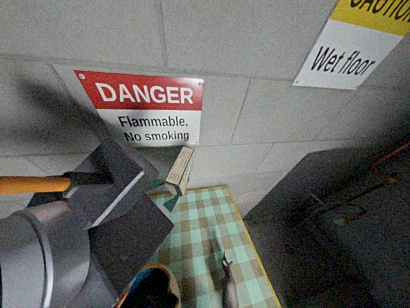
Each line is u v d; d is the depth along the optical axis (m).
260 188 0.665
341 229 0.980
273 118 0.326
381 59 0.262
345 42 0.224
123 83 0.202
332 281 0.867
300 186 0.764
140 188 0.069
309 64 0.239
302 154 0.492
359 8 0.193
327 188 0.924
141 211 0.111
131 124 0.255
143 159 0.079
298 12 0.185
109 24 0.157
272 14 0.181
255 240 0.960
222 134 0.330
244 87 0.251
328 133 0.424
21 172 0.290
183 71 0.210
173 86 0.220
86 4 0.143
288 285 0.835
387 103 0.373
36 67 0.172
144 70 0.198
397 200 0.713
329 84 0.281
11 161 0.265
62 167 0.304
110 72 0.192
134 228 0.092
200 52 0.196
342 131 0.432
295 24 0.194
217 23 0.176
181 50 0.190
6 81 0.176
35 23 0.146
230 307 0.220
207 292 0.265
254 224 1.173
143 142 0.293
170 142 0.310
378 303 0.811
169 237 0.350
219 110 0.277
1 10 0.135
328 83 0.278
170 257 0.312
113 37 0.166
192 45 0.188
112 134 0.263
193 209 0.428
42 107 0.207
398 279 0.727
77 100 0.209
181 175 0.216
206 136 0.324
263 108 0.297
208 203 0.452
